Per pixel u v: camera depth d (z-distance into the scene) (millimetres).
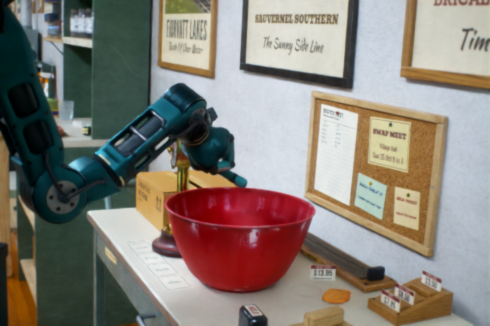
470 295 1141
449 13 1152
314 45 1567
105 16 2616
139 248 1398
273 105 1781
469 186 1134
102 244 1593
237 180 1303
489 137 1088
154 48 2705
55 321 2780
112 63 2667
